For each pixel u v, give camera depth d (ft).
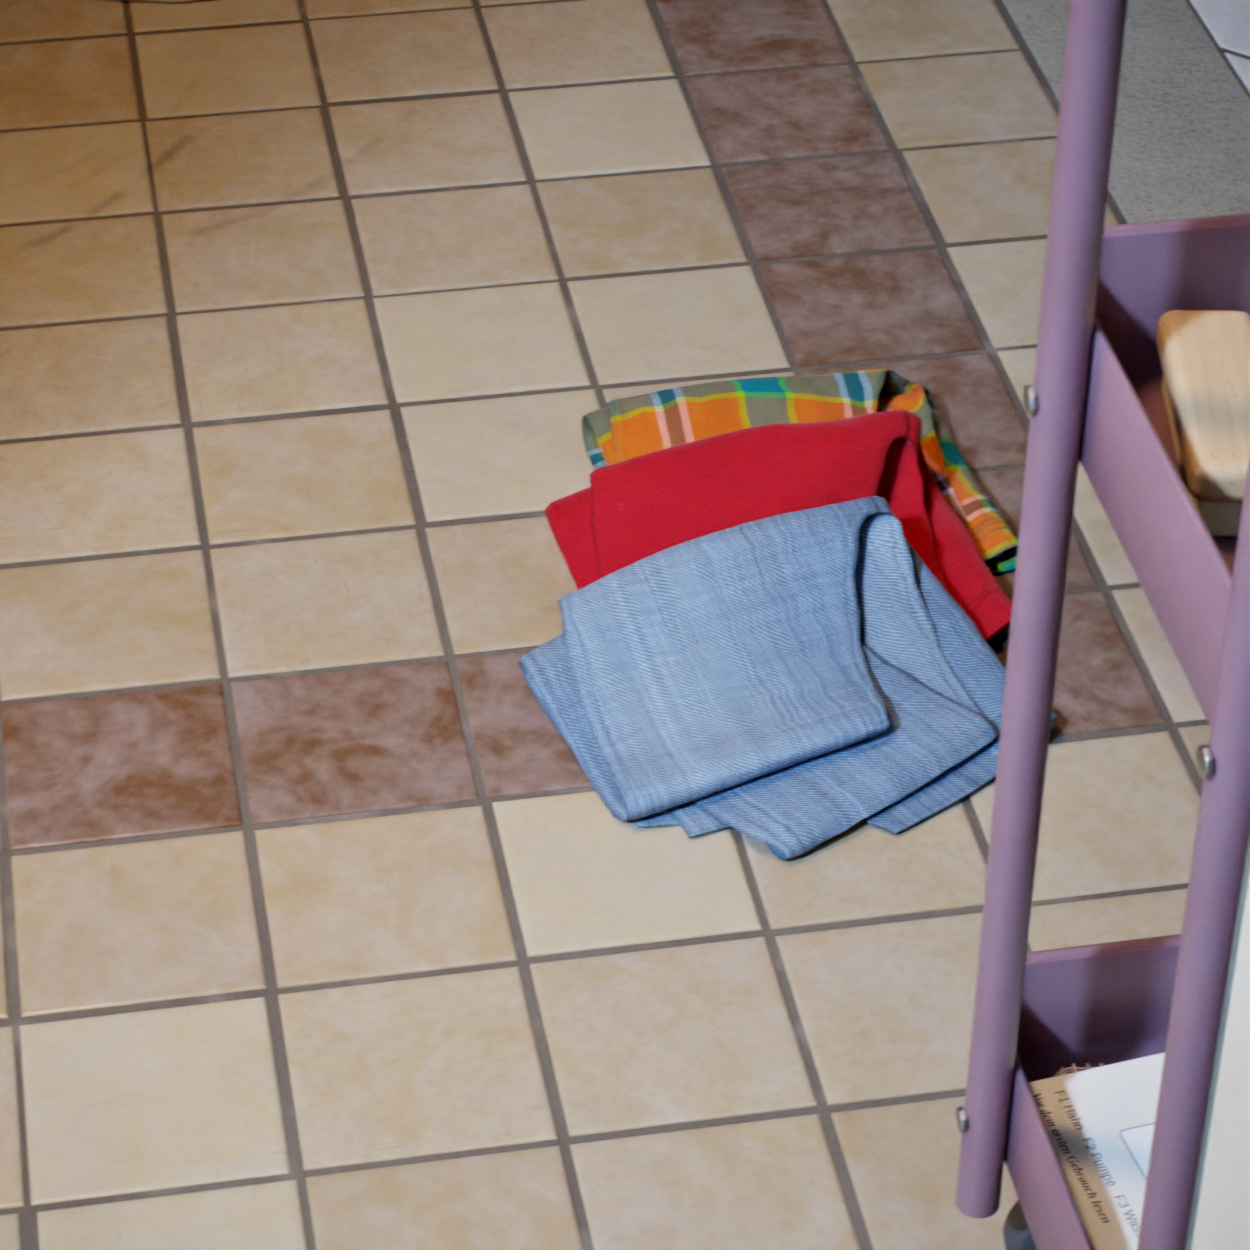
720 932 4.822
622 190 6.381
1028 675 3.625
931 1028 4.675
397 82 6.691
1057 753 5.130
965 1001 4.717
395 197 6.354
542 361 5.935
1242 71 6.752
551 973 4.752
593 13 6.915
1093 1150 4.031
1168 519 3.225
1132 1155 4.026
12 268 6.153
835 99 6.653
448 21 6.885
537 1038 4.660
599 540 5.370
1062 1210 3.854
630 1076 4.599
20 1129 4.521
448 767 5.093
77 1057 4.619
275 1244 4.364
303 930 4.816
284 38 6.824
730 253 6.213
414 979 4.743
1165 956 4.169
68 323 6.024
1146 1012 4.220
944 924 4.837
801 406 5.682
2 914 4.843
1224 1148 2.911
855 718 5.046
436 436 5.757
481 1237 4.375
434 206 6.331
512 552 5.508
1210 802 3.024
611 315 6.051
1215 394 3.430
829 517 5.241
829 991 4.730
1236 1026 2.846
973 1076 3.989
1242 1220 2.883
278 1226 4.387
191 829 4.983
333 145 6.509
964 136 6.546
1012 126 6.577
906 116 6.604
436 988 4.728
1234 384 3.444
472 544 5.523
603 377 5.899
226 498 5.615
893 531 5.257
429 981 4.739
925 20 6.904
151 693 5.221
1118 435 3.353
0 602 5.394
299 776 5.074
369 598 5.410
